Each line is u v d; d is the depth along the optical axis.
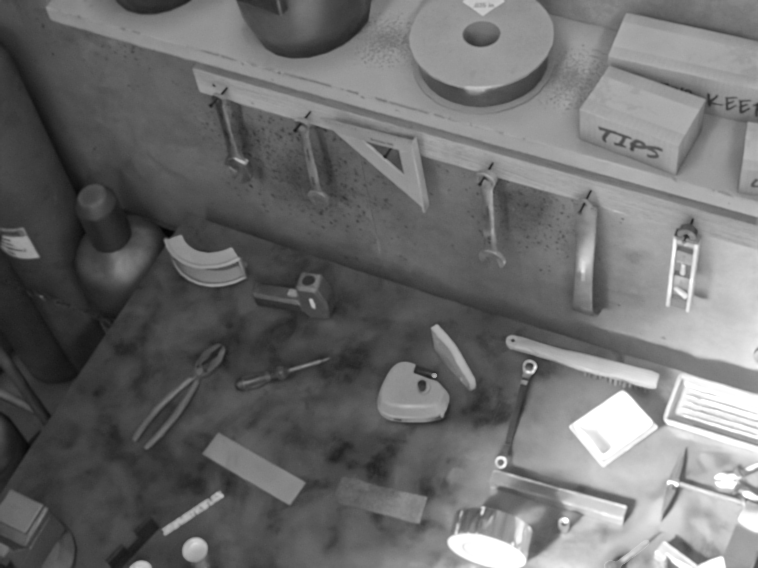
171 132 2.415
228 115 2.196
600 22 1.741
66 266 2.641
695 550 1.972
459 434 2.134
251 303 2.334
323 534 2.006
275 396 2.193
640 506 2.030
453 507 2.038
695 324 2.210
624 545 1.982
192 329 2.295
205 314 2.318
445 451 2.112
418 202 2.153
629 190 1.966
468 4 1.703
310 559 1.975
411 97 1.659
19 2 2.286
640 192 1.962
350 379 2.215
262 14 1.633
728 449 2.098
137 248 2.548
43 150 2.451
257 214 2.522
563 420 2.148
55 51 2.364
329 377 2.219
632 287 2.198
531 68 1.614
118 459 2.104
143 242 2.563
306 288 2.238
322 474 2.084
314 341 2.273
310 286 2.240
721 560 1.690
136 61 2.275
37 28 2.328
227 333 2.288
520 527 1.898
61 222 2.567
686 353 2.293
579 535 1.997
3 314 2.906
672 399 2.143
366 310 2.319
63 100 2.494
